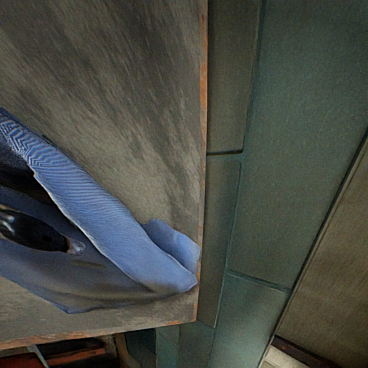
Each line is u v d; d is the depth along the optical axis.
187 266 0.170
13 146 0.067
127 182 0.122
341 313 0.164
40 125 0.090
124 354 0.747
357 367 0.171
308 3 0.129
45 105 0.090
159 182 0.139
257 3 0.145
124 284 0.128
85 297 0.113
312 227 0.156
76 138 0.099
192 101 0.143
